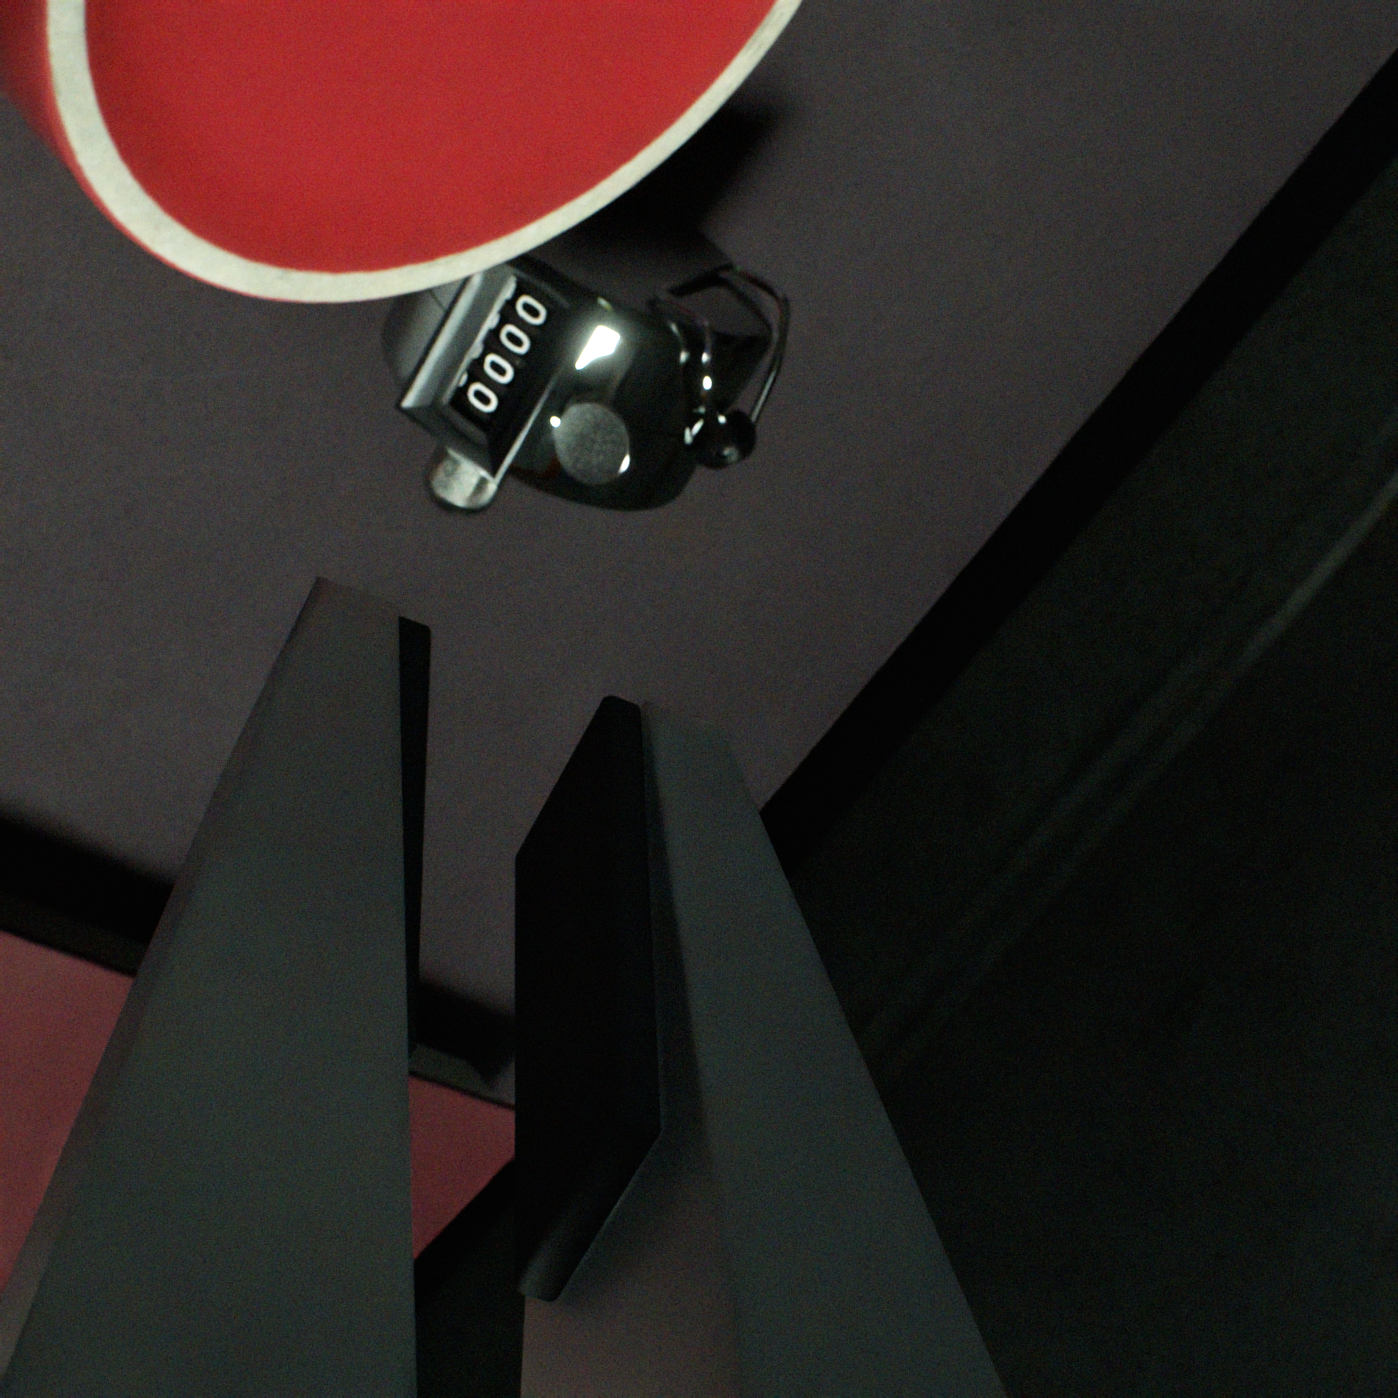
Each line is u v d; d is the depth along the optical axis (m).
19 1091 0.496
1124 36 0.516
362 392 0.473
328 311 0.459
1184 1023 2.256
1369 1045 2.182
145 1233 0.124
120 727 0.489
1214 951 2.255
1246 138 0.550
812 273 0.511
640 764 0.174
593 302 0.427
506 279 0.433
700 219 0.489
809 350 0.522
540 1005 0.169
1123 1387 2.227
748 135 0.483
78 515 0.457
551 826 0.178
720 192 0.488
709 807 0.171
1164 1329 2.220
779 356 0.455
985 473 0.569
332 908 0.148
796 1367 0.135
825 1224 0.144
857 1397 0.135
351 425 0.476
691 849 0.167
